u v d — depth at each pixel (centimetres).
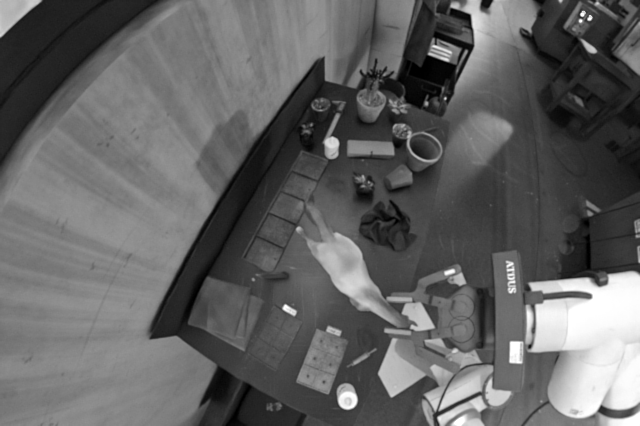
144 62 26.9
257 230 66.7
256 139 67.1
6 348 16.1
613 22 120.5
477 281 131.5
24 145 18.9
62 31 19.9
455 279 26.2
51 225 22.1
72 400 27.8
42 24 16.6
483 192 154.5
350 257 27.5
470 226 145.6
